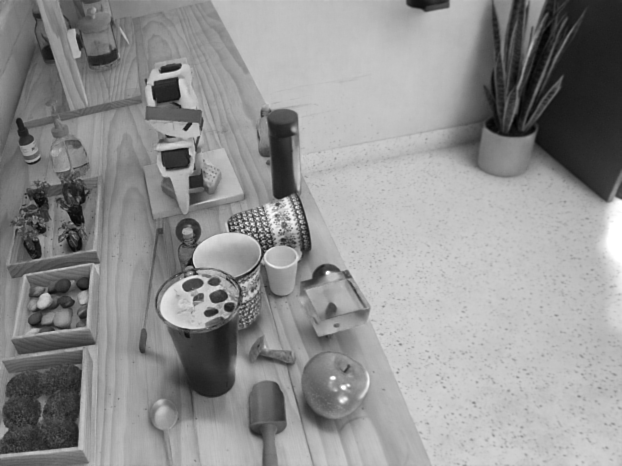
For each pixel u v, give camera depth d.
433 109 2.257
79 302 0.860
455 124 2.296
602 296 1.601
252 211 0.816
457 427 1.440
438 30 2.037
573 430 1.337
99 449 0.671
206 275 0.643
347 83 2.205
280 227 0.788
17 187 1.196
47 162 1.245
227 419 0.657
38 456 0.652
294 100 2.267
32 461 0.660
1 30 1.552
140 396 0.715
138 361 0.760
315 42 2.102
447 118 2.280
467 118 2.274
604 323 1.533
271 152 0.888
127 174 1.122
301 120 2.325
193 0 2.021
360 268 1.979
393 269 1.931
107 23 1.437
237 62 1.396
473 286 1.775
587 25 1.810
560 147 2.071
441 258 1.905
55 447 0.671
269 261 0.777
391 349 1.691
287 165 0.883
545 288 1.684
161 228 0.942
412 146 2.374
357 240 2.088
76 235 0.928
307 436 0.611
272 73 2.195
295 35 2.088
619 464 1.249
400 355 1.665
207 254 0.740
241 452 0.619
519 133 2.029
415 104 2.247
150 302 0.838
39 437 0.681
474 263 1.845
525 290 1.701
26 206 1.102
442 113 2.266
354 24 2.045
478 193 2.096
